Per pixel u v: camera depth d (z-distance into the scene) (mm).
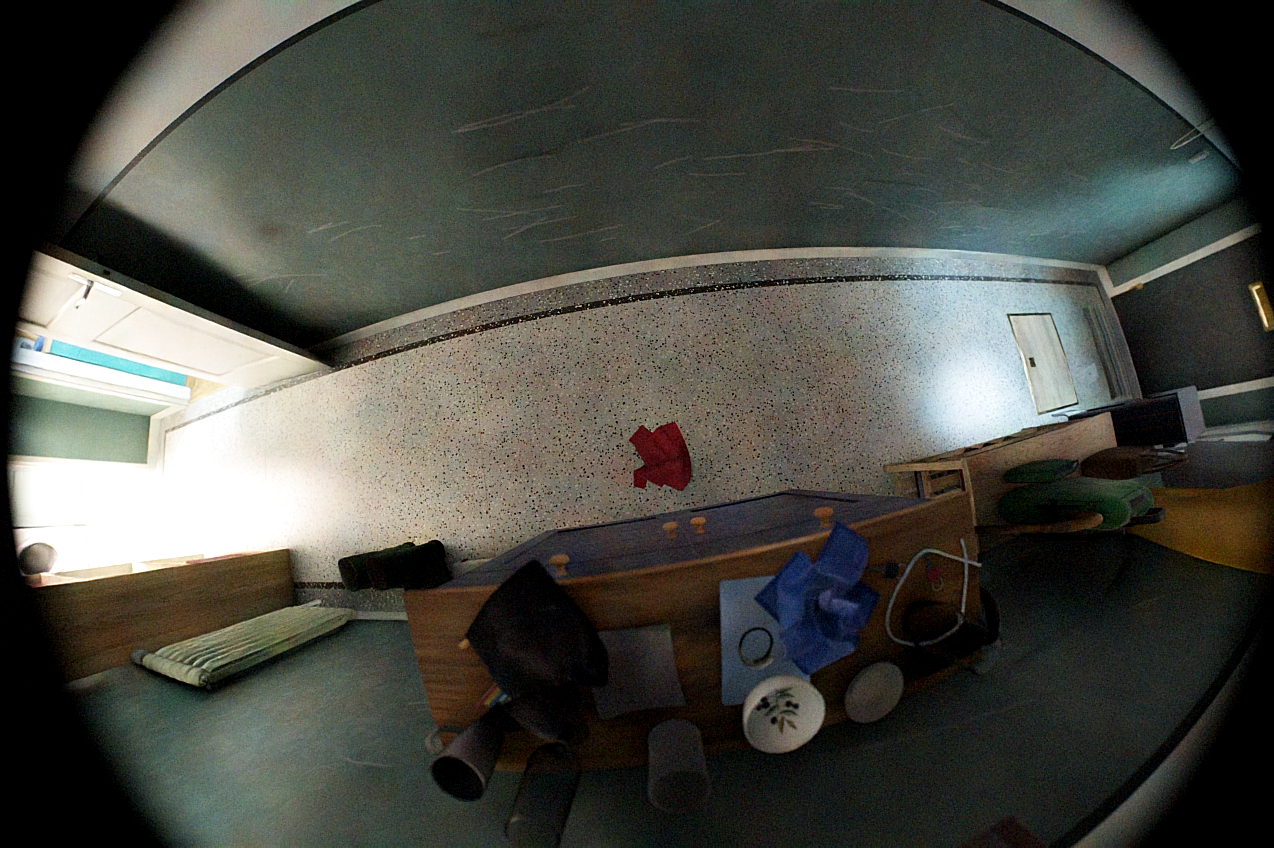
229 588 878
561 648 386
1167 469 542
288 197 587
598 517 1268
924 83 554
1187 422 636
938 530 442
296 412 1332
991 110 585
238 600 903
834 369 1349
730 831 276
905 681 407
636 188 939
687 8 430
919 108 633
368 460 1298
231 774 262
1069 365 1365
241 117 351
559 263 1258
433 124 575
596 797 354
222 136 360
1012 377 1350
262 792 254
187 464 1290
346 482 1283
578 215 1016
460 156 687
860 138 765
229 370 1105
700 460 1297
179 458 1295
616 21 445
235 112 335
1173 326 1043
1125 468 654
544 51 482
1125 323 1370
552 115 641
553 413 1324
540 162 775
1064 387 1340
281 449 1305
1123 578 406
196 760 255
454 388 1341
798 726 377
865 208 1093
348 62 369
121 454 1044
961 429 1311
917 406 1326
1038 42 356
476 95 541
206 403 1347
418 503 1272
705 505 1273
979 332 1384
